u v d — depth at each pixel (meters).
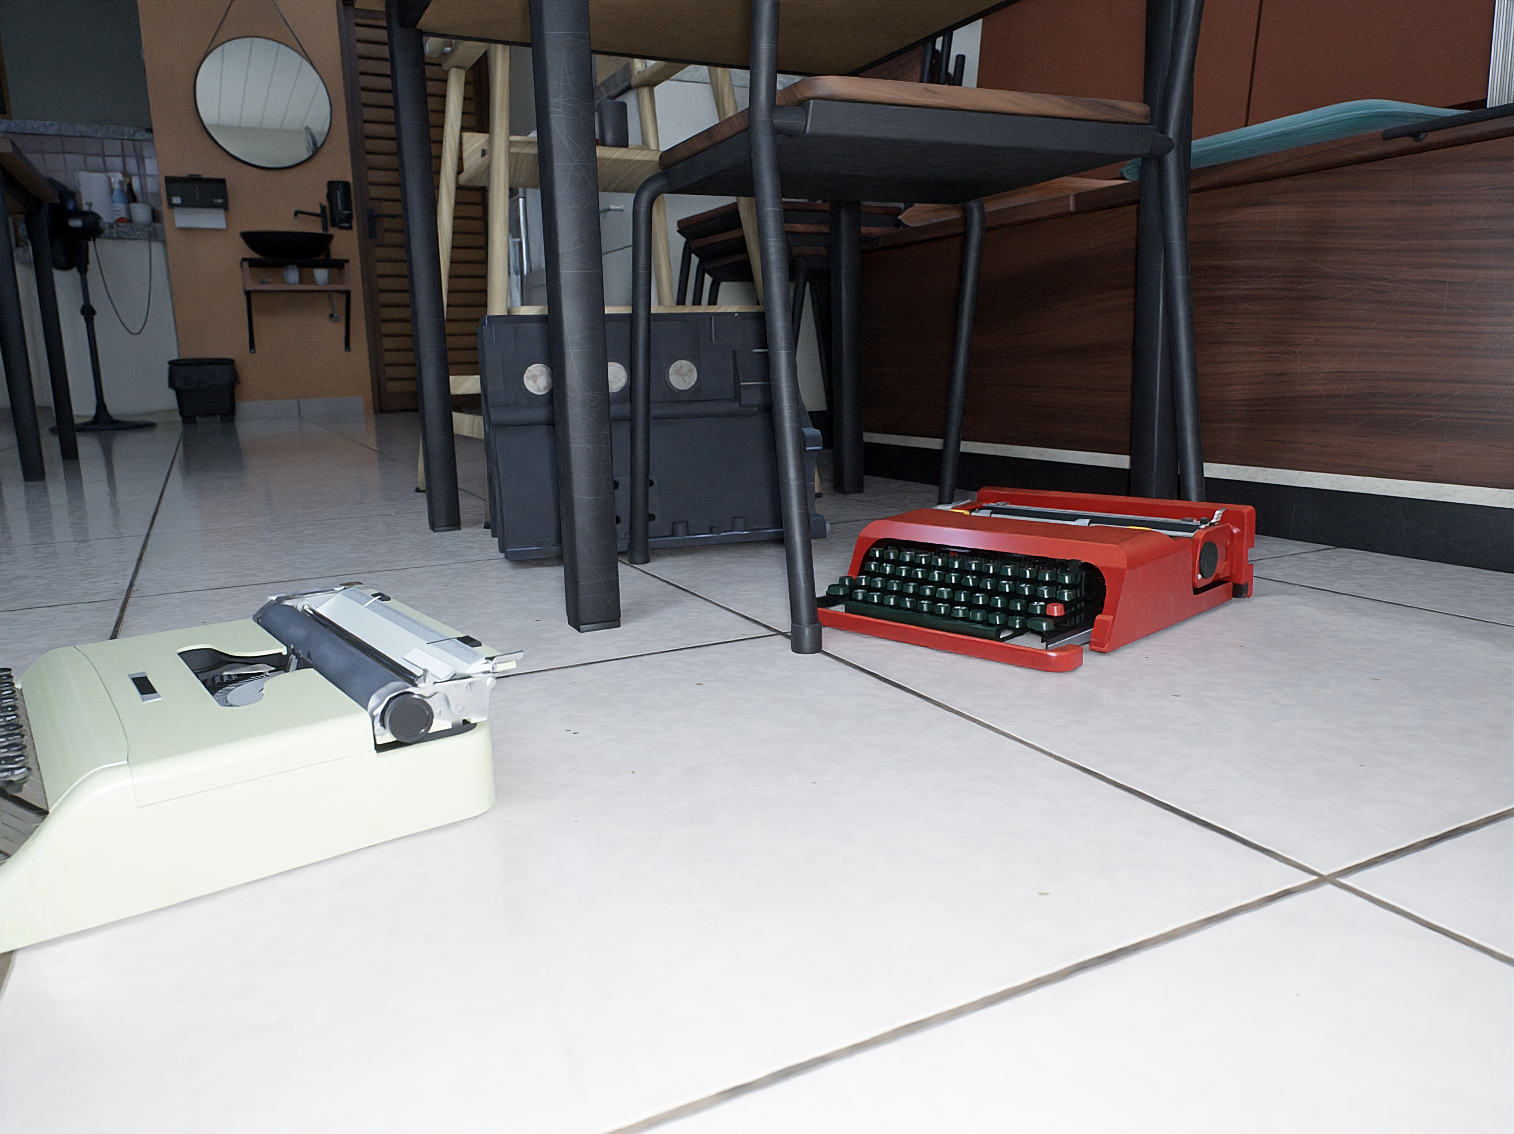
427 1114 0.347
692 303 2.515
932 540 0.981
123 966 0.439
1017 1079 0.356
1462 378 1.098
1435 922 0.445
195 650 0.679
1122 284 1.486
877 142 0.913
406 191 1.481
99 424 4.871
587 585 0.955
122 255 5.212
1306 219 1.232
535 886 0.497
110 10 6.574
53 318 3.050
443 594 1.139
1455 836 0.522
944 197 1.247
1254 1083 0.351
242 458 3.006
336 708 0.542
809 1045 0.377
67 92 6.537
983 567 0.913
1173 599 0.916
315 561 1.356
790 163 1.001
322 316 5.604
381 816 0.541
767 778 0.617
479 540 1.485
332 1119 0.346
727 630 0.956
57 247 4.862
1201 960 0.422
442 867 0.518
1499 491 1.078
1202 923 0.449
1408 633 0.886
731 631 0.952
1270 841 0.522
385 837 0.544
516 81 5.355
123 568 1.343
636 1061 0.371
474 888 0.496
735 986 0.413
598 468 0.944
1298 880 0.483
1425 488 1.144
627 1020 0.394
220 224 5.290
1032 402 1.673
